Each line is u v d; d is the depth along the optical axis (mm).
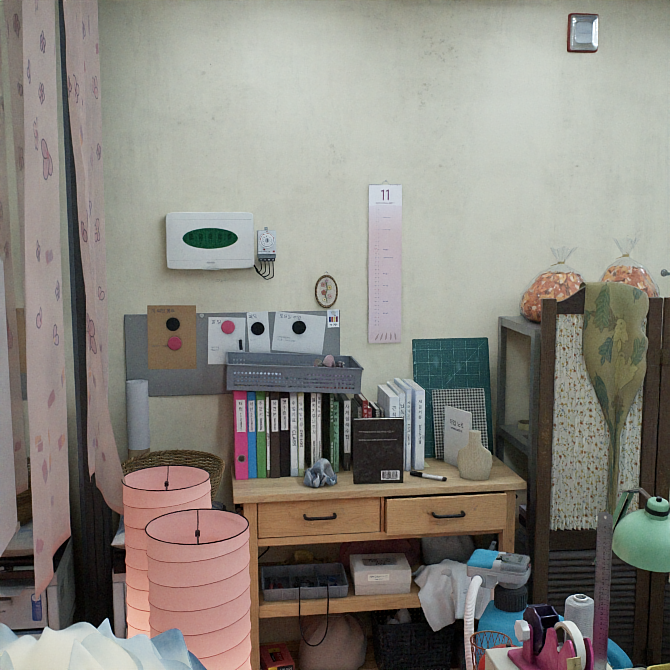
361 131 3274
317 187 3280
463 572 3115
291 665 3158
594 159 3414
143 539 2149
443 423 3362
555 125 3375
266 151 3236
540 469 2966
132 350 3257
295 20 3188
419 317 3401
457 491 3035
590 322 2900
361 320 3371
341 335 3368
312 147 3257
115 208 3188
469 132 3332
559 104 3366
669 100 3425
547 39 3326
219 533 2006
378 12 3225
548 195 3408
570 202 3424
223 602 1833
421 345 3408
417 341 3407
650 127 3429
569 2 3319
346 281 3342
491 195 3376
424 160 3322
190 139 3192
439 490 3026
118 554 2942
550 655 1655
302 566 3265
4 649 924
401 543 3314
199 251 3180
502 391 3480
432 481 3080
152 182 3194
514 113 3346
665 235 3497
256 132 3222
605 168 3425
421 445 3201
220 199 3236
